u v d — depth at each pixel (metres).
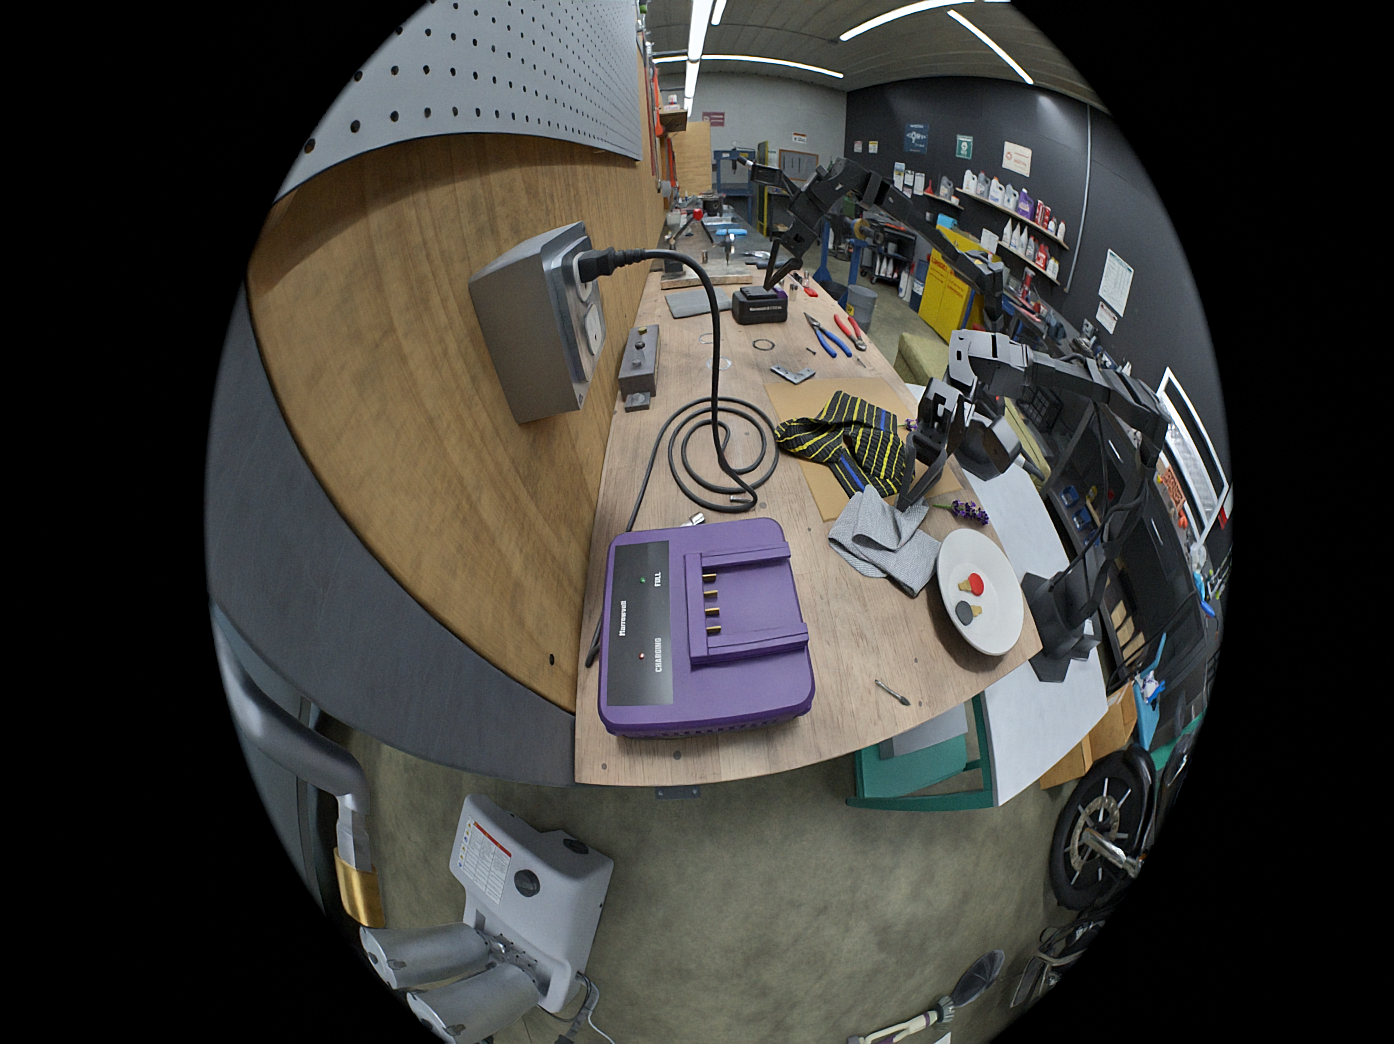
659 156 1.465
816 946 0.536
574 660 0.276
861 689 0.259
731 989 0.453
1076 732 0.248
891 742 0.744
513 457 0.201
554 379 0.189
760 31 1.601
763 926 0.607
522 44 0.062
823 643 0.287
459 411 0.138
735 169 4.333
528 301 0.150
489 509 0.169
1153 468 0.111
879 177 0.287
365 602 0.067
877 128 2.998
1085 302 1.055
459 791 0.771
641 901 0.659
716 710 0.202
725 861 0.754
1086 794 0.377
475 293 0.135
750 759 0.233
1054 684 0.317
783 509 0.377
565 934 0.394
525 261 0.133
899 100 2.207
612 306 0.499
